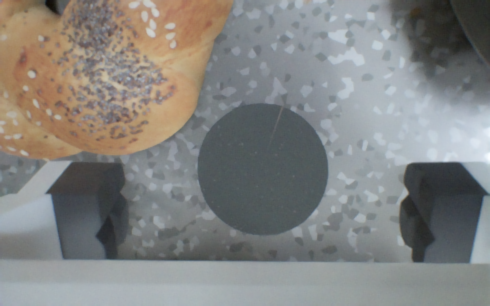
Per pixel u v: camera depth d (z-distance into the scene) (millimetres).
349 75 123
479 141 117
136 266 53
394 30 120
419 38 119
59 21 119
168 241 137
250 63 129
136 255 139
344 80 124
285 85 127
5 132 122
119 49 109
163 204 137
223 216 115
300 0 126
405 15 120
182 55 114
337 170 125
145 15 105
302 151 110
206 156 116
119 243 104
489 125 116
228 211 115
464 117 117
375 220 123
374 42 122
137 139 117
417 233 94
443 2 118
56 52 109
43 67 110
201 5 109
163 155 136
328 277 50
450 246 89
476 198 85
